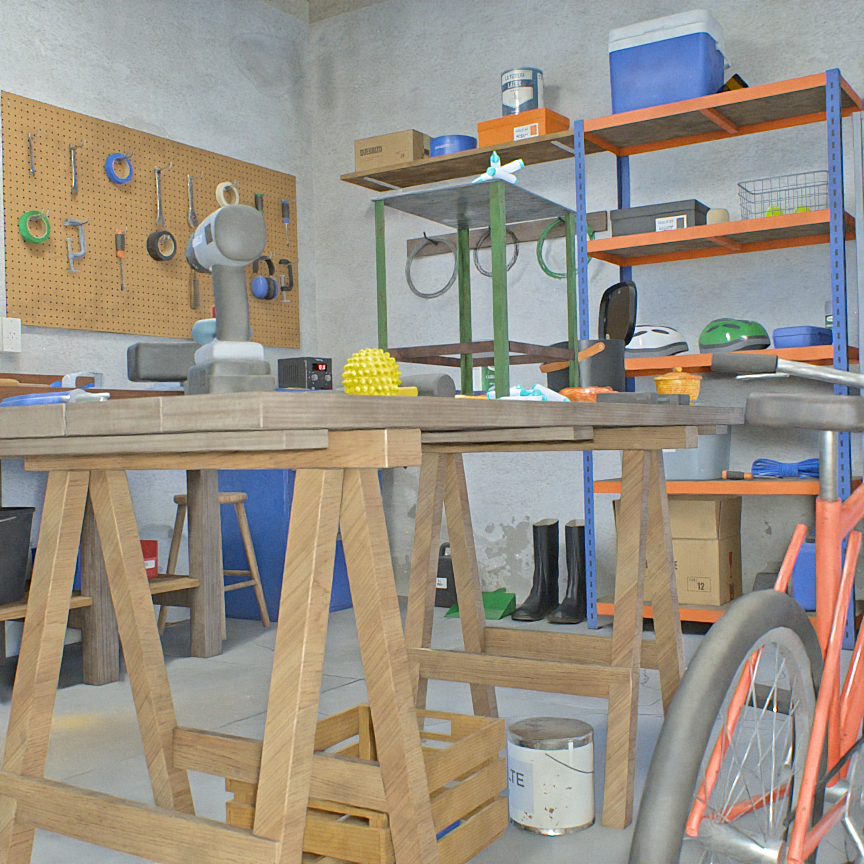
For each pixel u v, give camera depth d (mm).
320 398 1076
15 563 3120
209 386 1200
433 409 1250
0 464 3549
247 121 4746
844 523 1338
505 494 4570
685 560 3799
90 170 3990
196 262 1292
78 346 3952
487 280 4607
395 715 1346
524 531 4521
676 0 4136
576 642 2319
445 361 2220
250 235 1205
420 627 2226
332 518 1246
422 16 4773
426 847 1388
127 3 4187
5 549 3086
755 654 1255
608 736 1968
